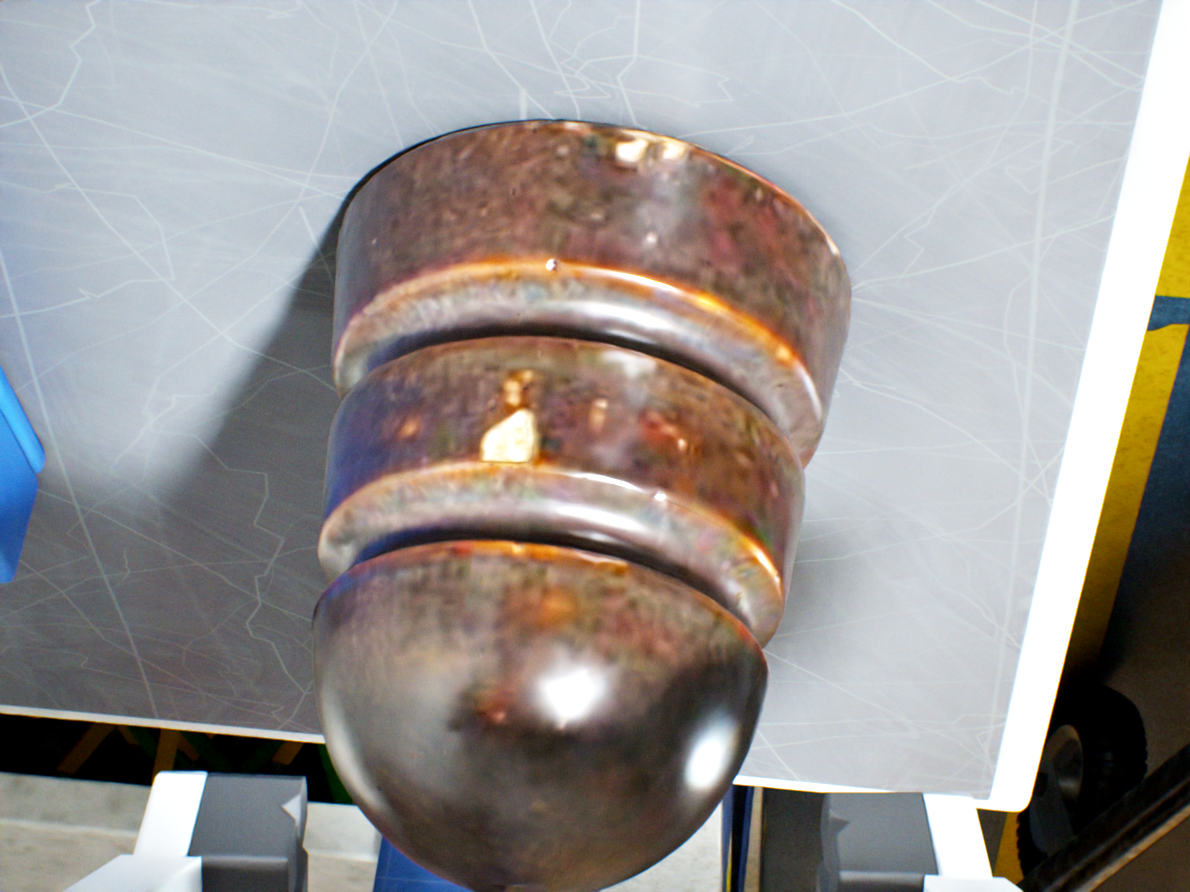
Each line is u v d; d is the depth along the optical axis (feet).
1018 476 1.305
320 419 1.340
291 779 0.874
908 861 0.842
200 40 1.094
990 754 1.575
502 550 1.025
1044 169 1.098
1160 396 6.971
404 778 1.035
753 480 1.078
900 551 1.383
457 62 1.085
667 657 1.028
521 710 1.013
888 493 1.334
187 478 1.409
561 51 1.071
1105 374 1.238
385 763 1.039
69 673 1.636
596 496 1.042
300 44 1.088
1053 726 8.394
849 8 1.028
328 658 1.062
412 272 1.100
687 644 1.034
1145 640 8.120
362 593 1.049
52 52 1.113
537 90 1.094
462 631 1.018
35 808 1.866
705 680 1.039
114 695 1.656
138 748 4.355
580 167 1.091
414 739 1.027
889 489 1.331
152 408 1.351
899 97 1.070
